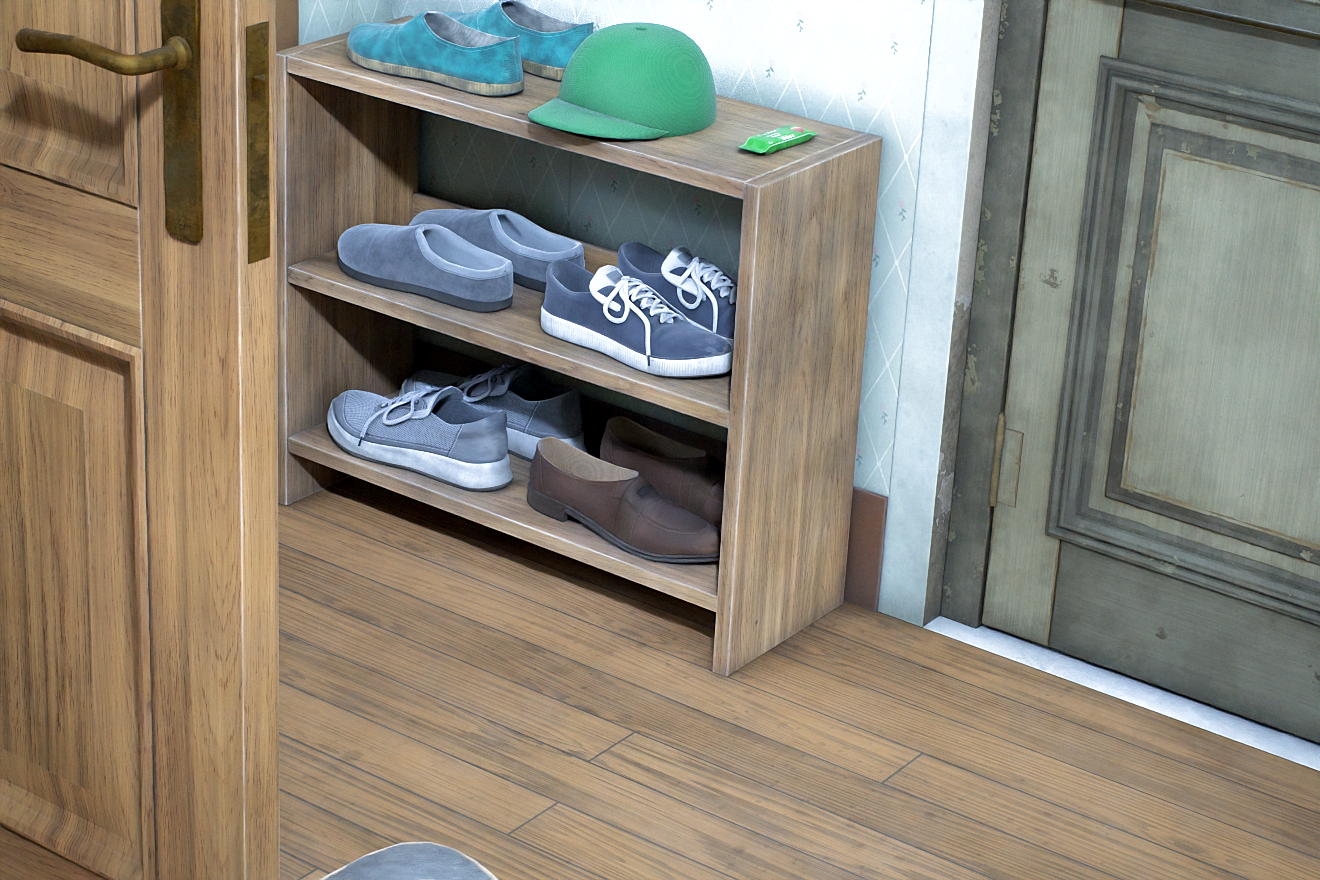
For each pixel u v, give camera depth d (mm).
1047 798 3152
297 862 2953
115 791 2491
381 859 1421
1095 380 3323
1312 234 3096
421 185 3803
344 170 3657
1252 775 3223
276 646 2355
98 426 2353
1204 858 3053
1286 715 3297
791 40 3373
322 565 3594
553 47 3453
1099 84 3188
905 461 3461
